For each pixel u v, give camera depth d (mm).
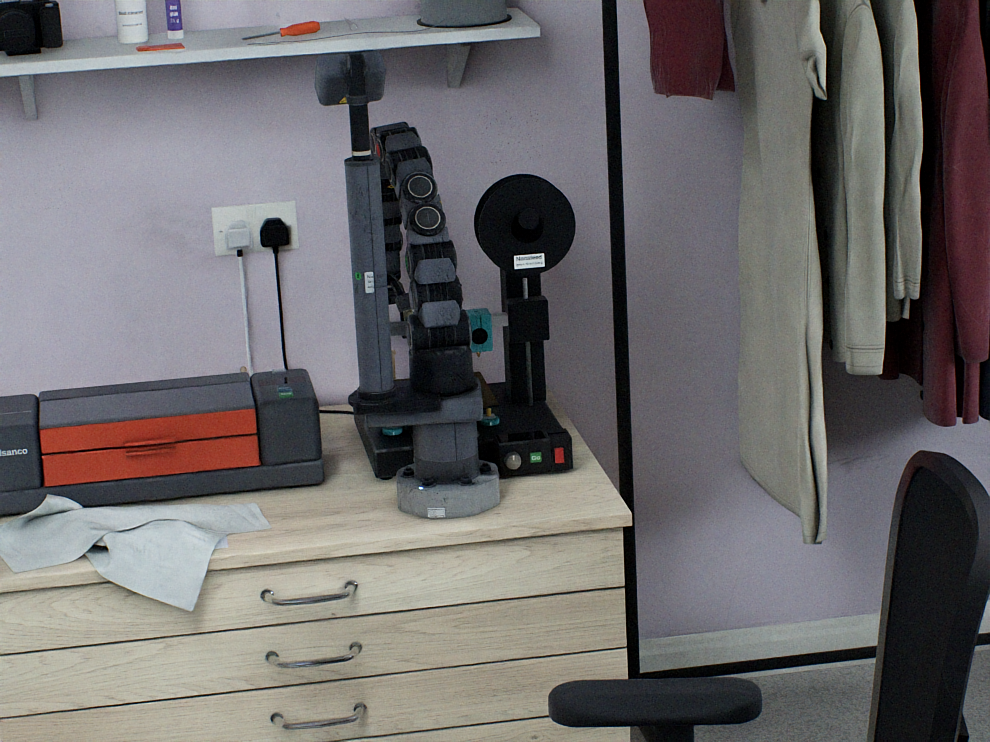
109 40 4050
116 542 3613
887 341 4271
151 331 4243
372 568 3679
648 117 4296
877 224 3878
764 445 4288
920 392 4156
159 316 4238
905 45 3807
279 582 3659
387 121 4216
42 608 3605
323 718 3732
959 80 3825
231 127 4171
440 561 3696
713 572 4558
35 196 4144
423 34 3964
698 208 4358
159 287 4224
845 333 3942
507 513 3739
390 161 3771
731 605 4583
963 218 3907
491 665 3757
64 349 4225
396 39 3958
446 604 3717
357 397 3700
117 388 3955
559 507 3754
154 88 4130
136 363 4254
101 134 4135
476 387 3742
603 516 3710
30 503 3818
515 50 4222
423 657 3734
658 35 3965
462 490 3717
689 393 4452
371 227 3609
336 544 3647
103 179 4156
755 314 4269
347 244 4263
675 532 4522
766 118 4066
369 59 3593
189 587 3603
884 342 3944
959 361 4050
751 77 4193
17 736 3652
